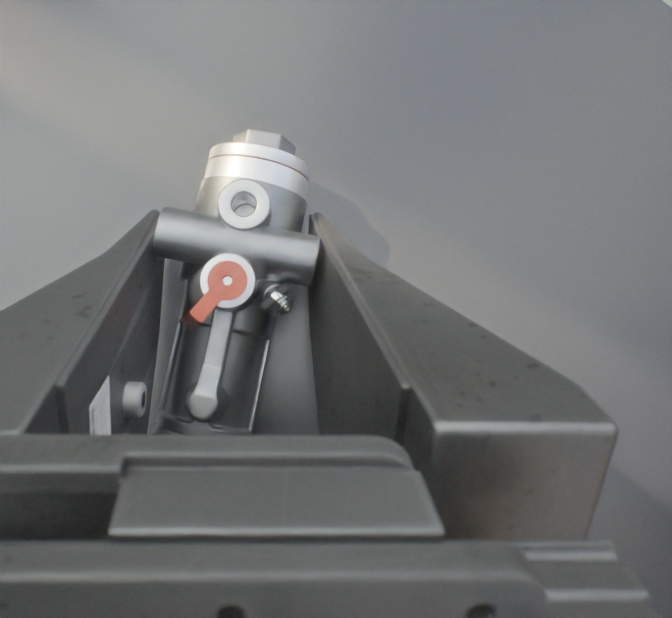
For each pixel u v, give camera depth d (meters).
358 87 0.151
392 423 0.074
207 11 0.157
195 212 0.117
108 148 0.150
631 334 0.137
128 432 0.103
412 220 0.144
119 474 0.056
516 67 0.150
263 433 0.136
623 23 0.151
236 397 0.120
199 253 0.113
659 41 0.150
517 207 0.144
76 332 0.079
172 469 0.058
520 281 0.140
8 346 0.075
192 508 0.053
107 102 0.153
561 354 0.137
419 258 0.142
